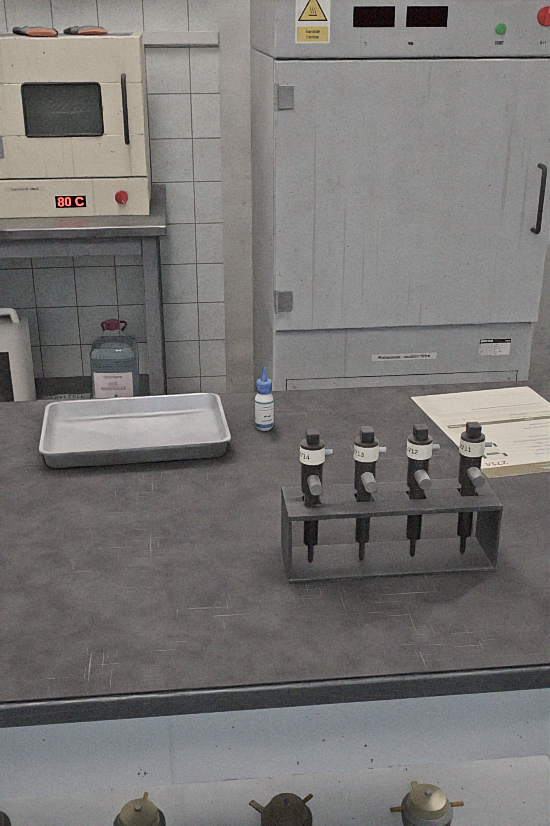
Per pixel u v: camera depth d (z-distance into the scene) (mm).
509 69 2518
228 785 1675
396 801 1640
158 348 2864
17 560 1098
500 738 998
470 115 2556
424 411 1498
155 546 1126
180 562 1093
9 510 1207
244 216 3442
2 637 964
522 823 1595
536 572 1072
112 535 1149
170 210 3403
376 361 2847
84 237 2679
